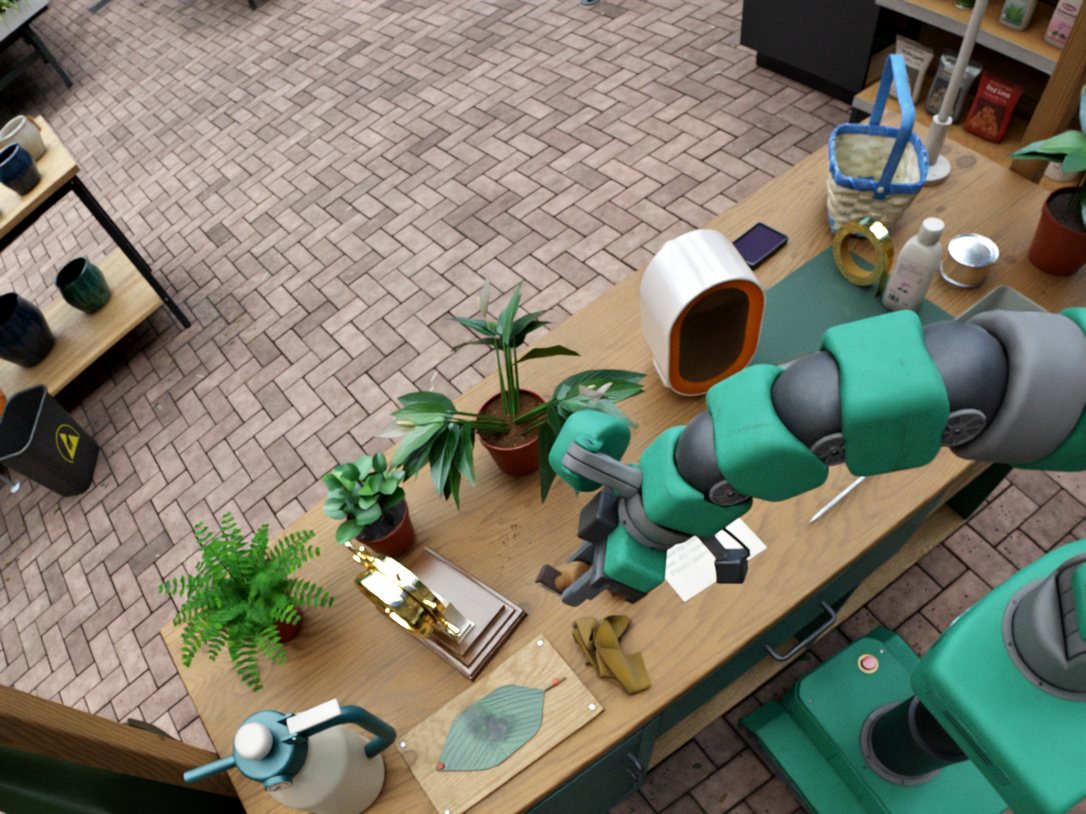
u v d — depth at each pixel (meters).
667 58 2.547
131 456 2.724
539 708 0.898
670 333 0.834
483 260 2.451
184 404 2.717
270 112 3.356
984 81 1.661
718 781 1.647
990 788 1.245
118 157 3.772
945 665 0.792
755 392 0.384
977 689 0.771
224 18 4.081
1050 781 0.713
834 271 0.968
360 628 1.033
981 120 1.750
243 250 2.955
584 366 1.057
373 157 2.897
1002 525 1.596
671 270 0.805
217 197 3.200
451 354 2.345
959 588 1.590
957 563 1.609
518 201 2.505
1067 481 1.569
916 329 0.328
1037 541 1.555
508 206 2.510
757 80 2.350
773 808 1.587
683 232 2.209
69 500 2.765
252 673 0.933
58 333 2.893
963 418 0.327
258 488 2.425
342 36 3.436
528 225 2.443
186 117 3.664
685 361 0.916
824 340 0.361
